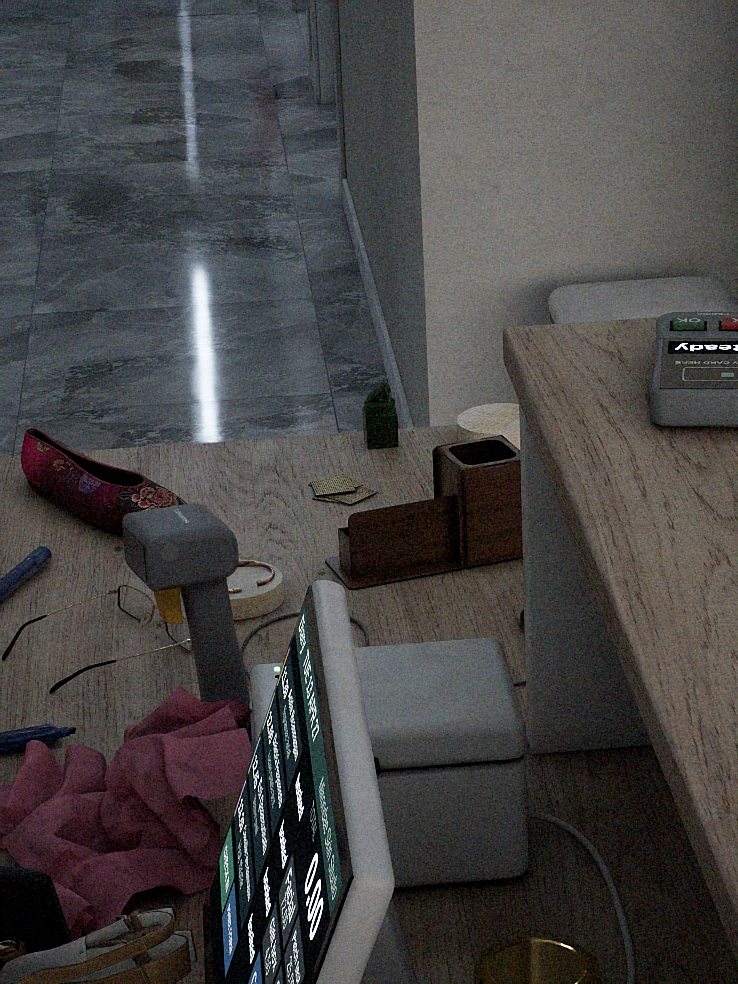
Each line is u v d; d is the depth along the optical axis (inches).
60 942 65.67
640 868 72.00
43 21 325.10
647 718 53.20
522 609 88.16
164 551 76.34
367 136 205.81
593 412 67.86
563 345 72.92
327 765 54.63
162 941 63.64
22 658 86.38
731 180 160.53
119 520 95.17
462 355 163.54
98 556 94.05
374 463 101.32
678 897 70.49
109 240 233.69
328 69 276.47
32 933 65.50
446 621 87.55
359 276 220.23
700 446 65.26
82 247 232.03
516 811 70.53
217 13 324.77
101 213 242.08
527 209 160.20
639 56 157.06
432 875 71.06
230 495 98.93
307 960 51.55
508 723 69.56
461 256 161.03
